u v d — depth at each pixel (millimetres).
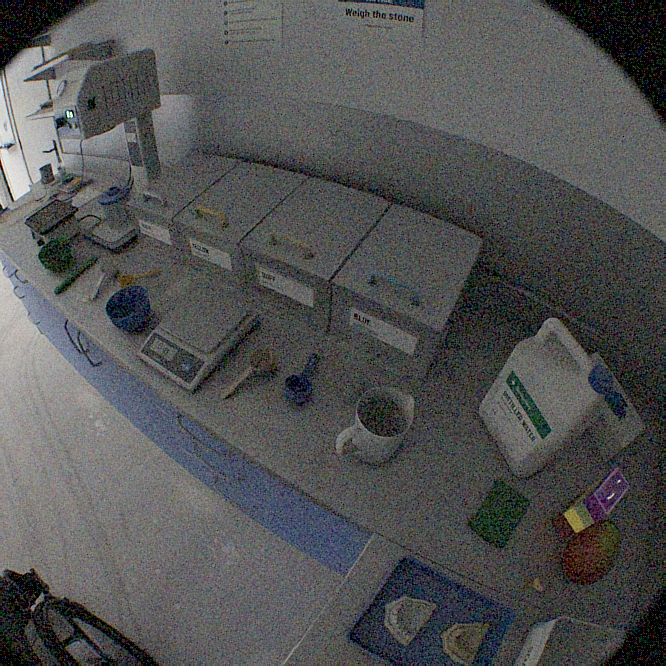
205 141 1057
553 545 526
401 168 799
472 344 827
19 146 1897
